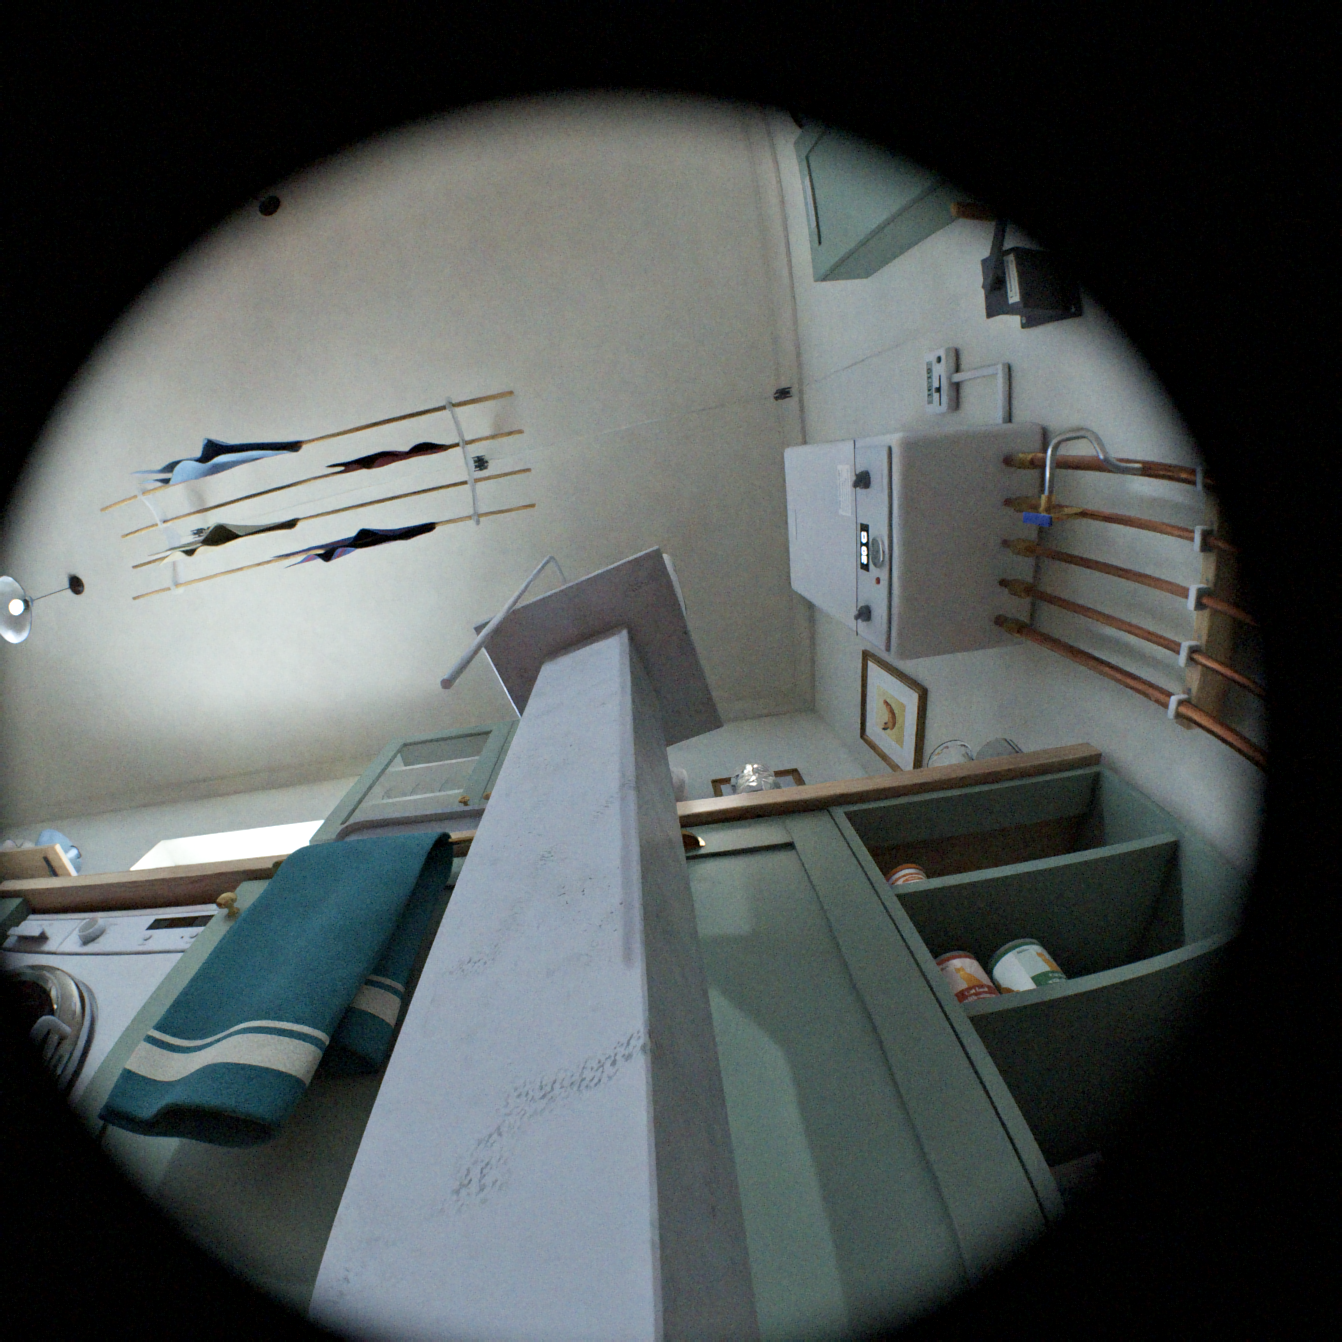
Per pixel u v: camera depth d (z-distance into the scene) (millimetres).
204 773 2844
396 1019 643
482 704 2667
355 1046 554
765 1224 398
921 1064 484
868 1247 367
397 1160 156
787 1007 578
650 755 405
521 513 2300
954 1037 500
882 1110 462
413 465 2217
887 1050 504
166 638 2525
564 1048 172
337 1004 550
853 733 2117
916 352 1206
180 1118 455
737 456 2199
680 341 2022
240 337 1983
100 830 2682
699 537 2336
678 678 650
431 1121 165
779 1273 364
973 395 1036
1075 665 901
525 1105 159
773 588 2424
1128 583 750
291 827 2417
